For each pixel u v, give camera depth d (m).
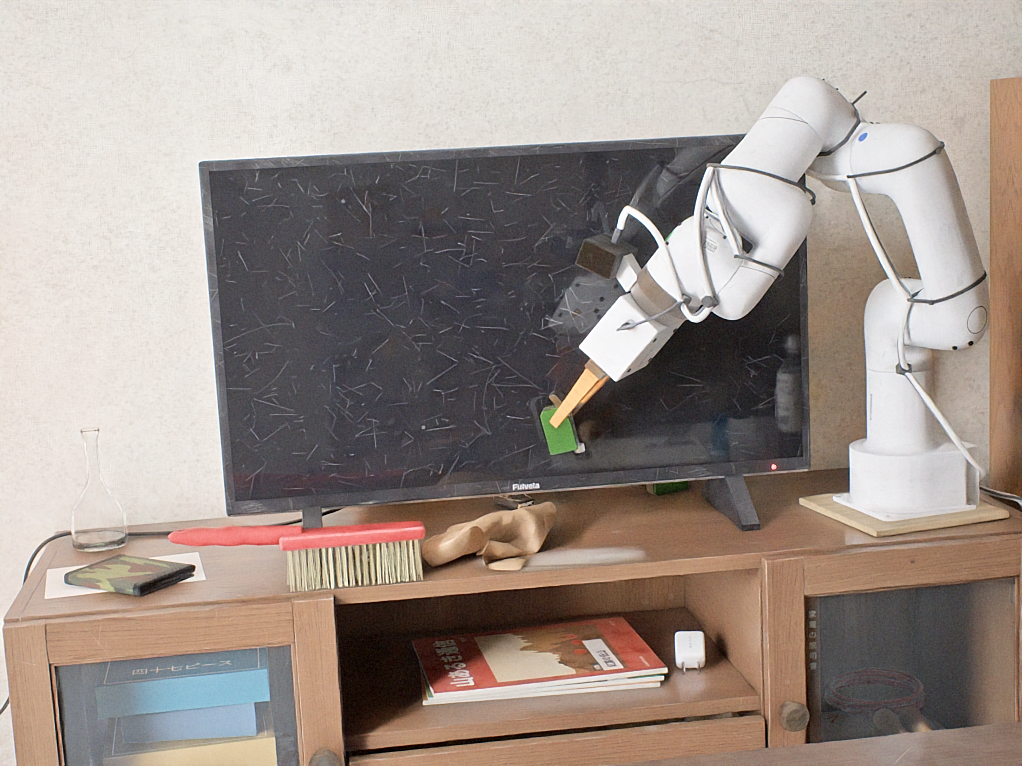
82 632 1.650
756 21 2.064
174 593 1.717
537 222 1.839
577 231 1.847
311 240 1.805
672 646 1.986
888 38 2.092
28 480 2.022
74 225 1.980
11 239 1.972
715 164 1.727
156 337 2.017
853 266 2.135
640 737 1.763
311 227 1.802
